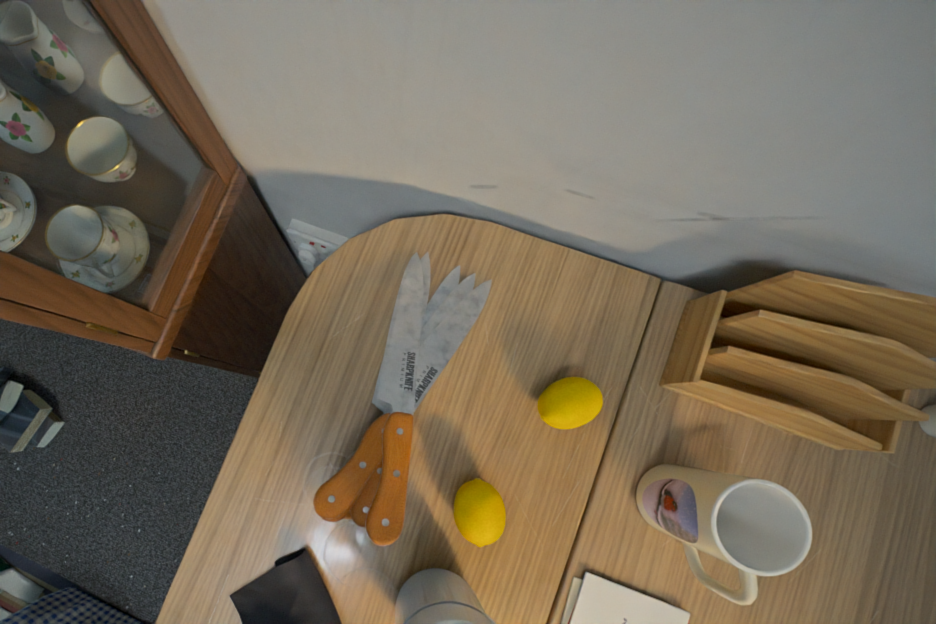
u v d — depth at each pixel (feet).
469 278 1.395
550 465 1.316
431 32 0.922
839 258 1.110
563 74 0.900
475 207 1.538
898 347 0.976
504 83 0.978
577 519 1.291
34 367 4.050
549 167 1.191
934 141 0.755
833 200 0.949
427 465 1.340
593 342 1.355
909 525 1.233
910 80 0.682
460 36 0.905
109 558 3.779
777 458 1.277
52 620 3.293
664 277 1.514
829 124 0.794
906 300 0.940
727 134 0.891
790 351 1.176
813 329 1.030
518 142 1.142
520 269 1.401
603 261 1.386
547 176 1.230
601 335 1.356
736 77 0.776
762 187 0.986
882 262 1.068
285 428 1.385
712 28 0.715
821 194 0.945
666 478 1.186
